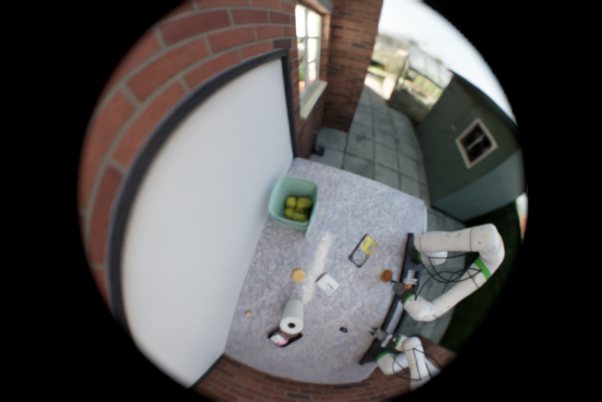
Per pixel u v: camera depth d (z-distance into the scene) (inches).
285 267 27.29
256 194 22.51
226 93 8.38
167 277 5.97
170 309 5.02
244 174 16.94
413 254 24.02
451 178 47.41
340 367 12.76
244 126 13.21
